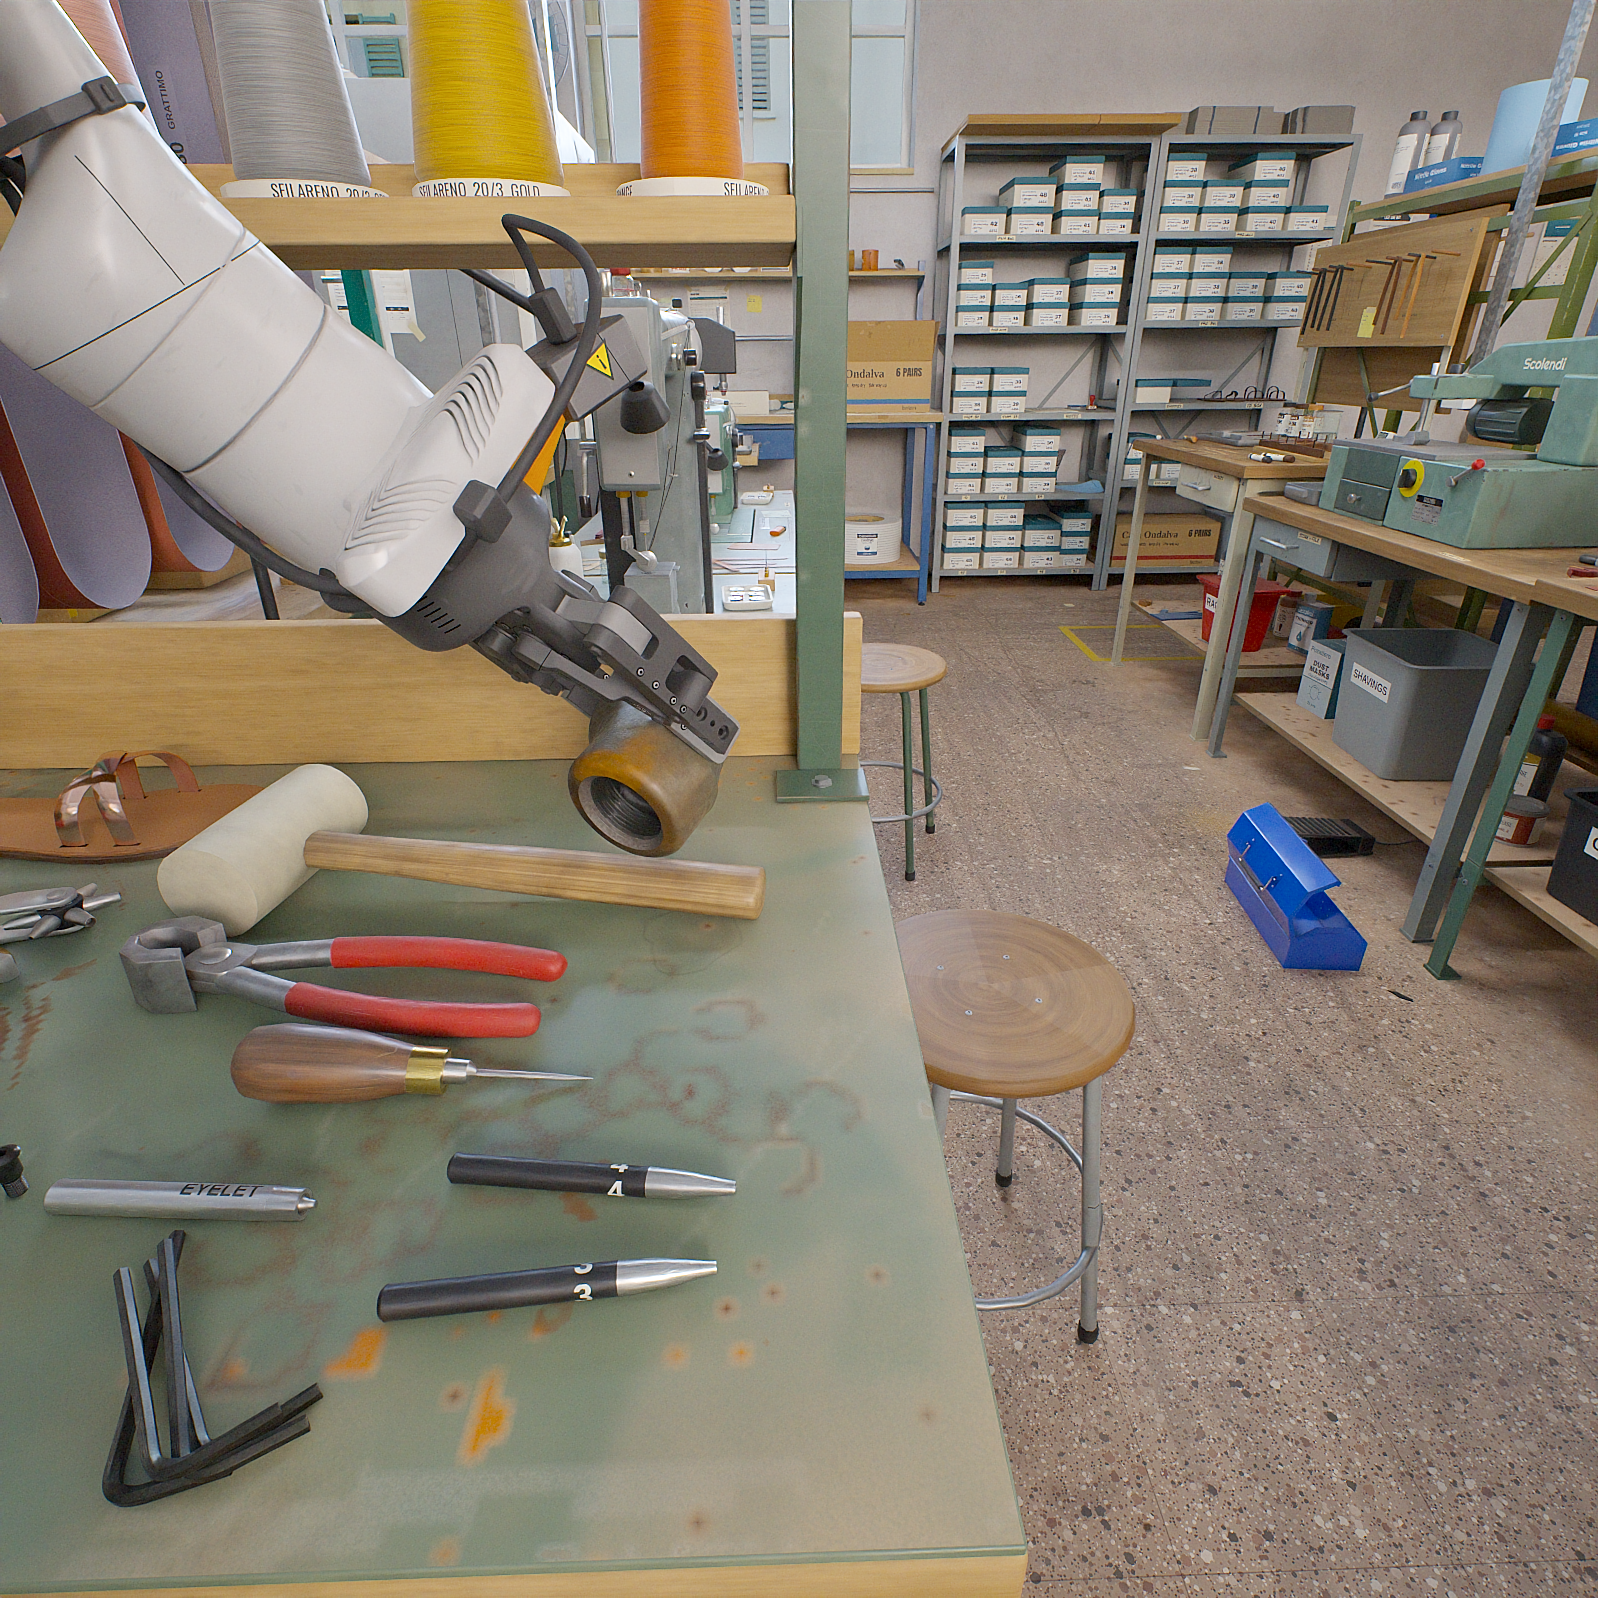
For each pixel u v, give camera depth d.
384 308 1.392
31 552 0.815
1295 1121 1.518
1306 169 4.423
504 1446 0.241
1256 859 2.007
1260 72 4.270
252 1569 0.217
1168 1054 1.664
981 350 4.758
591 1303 0.277
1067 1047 0.957
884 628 4.232
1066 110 4.313
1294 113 4.024
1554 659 1.564
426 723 0.630
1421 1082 1.597
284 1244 0.296
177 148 1.066
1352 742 2.360
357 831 0.523
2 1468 0.237
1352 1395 1.121
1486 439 2.164
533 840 0.540
